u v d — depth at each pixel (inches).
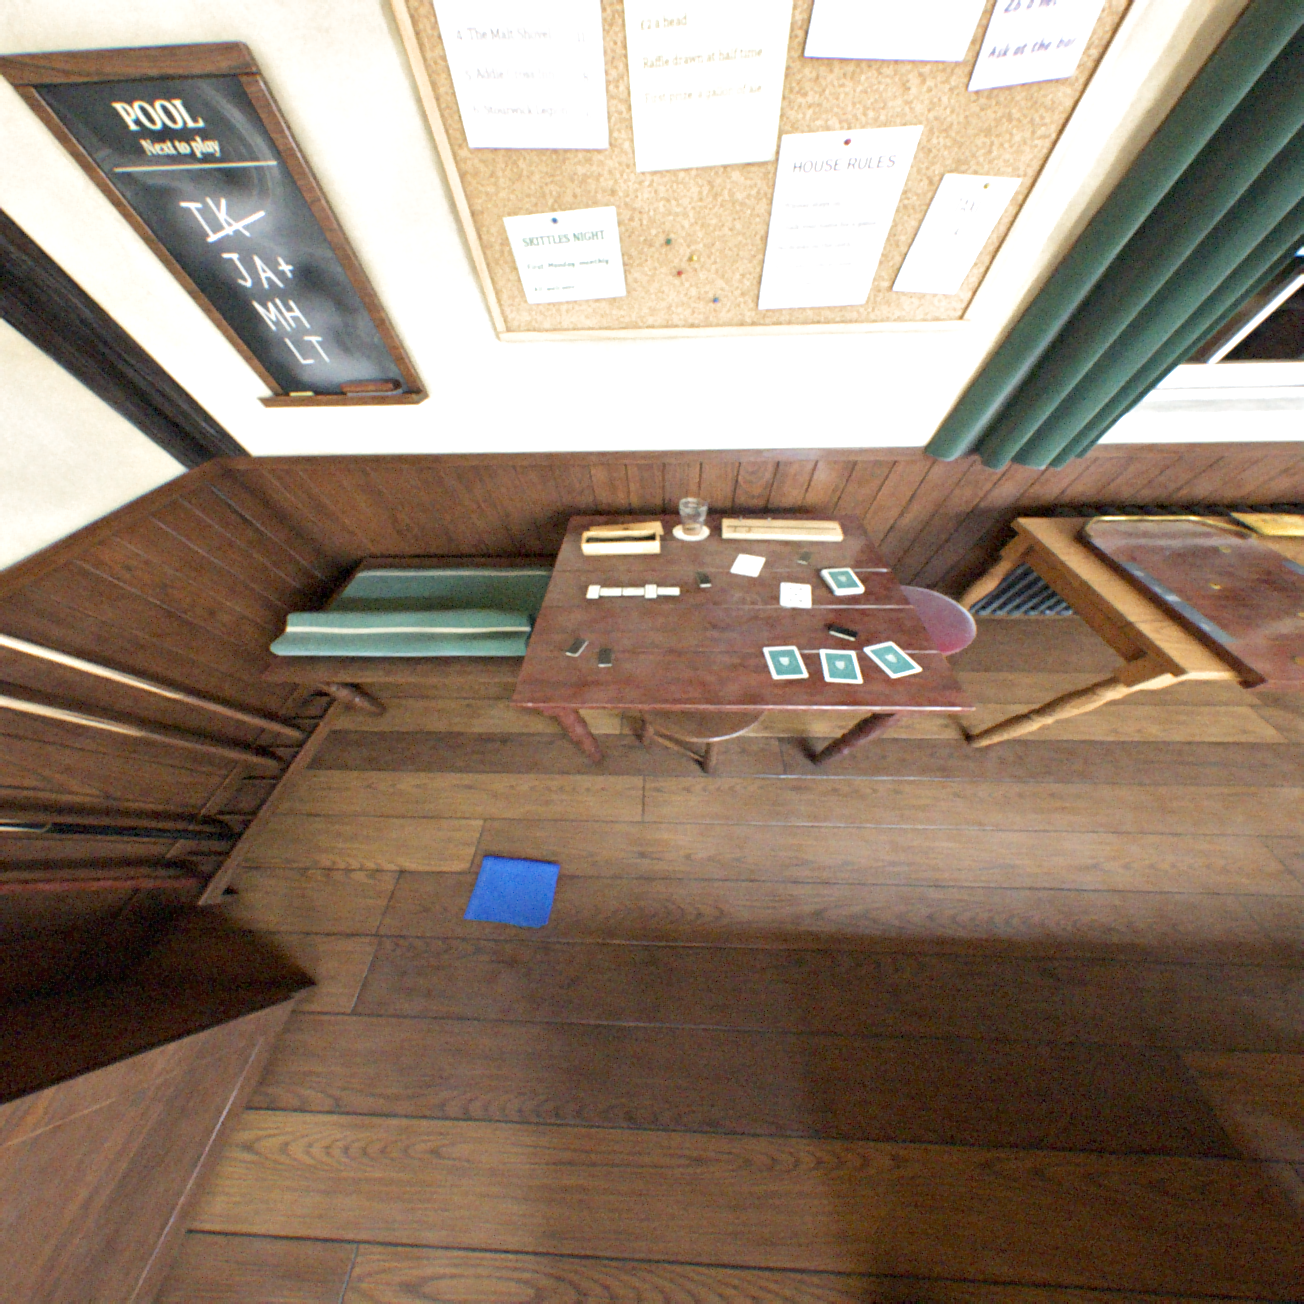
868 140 24.92
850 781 50.52
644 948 39.60
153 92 23.76
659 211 27.89
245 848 44.24
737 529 43.72
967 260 29.68
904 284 30.89
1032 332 32.11
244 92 23.69
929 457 44.30
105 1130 23.46
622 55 22.51
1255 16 20.09
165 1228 26.18
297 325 34.12
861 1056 34.20
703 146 25.22
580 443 44.13
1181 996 36.23
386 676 44.18
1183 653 30.82
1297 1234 27.84
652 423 41.93
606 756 53.71
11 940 32.43
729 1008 36.47
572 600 37.45
